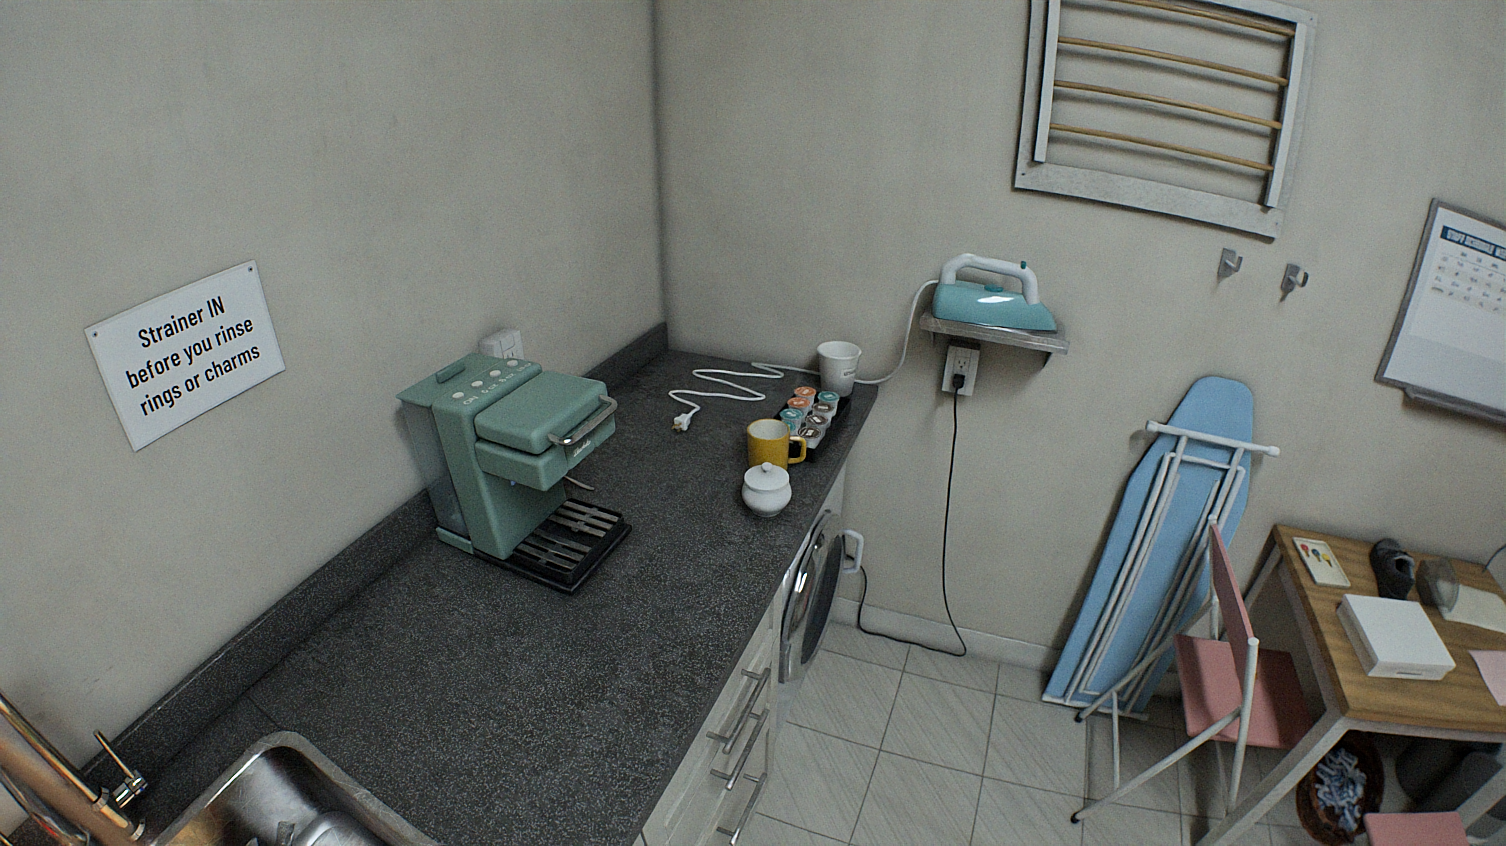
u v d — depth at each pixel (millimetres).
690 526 1055
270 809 594
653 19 1323
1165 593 1409
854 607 1943
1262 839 1146
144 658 529
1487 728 643
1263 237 1032
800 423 1311
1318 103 861
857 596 1924
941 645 1880
